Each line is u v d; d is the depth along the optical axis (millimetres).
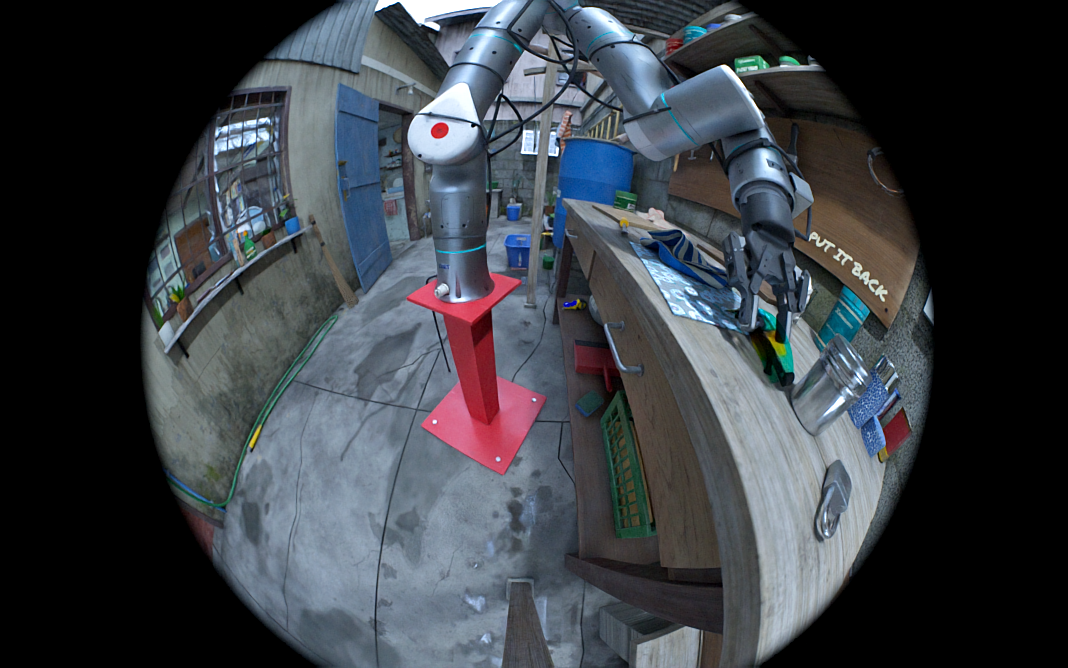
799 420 109
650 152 239
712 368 159
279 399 771
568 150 1169
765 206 132
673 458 190
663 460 207
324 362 1065
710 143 189
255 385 636
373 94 862
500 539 586
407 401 981
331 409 847
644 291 254
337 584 244
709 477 115
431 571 442
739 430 112
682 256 351
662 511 180
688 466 164
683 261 324
